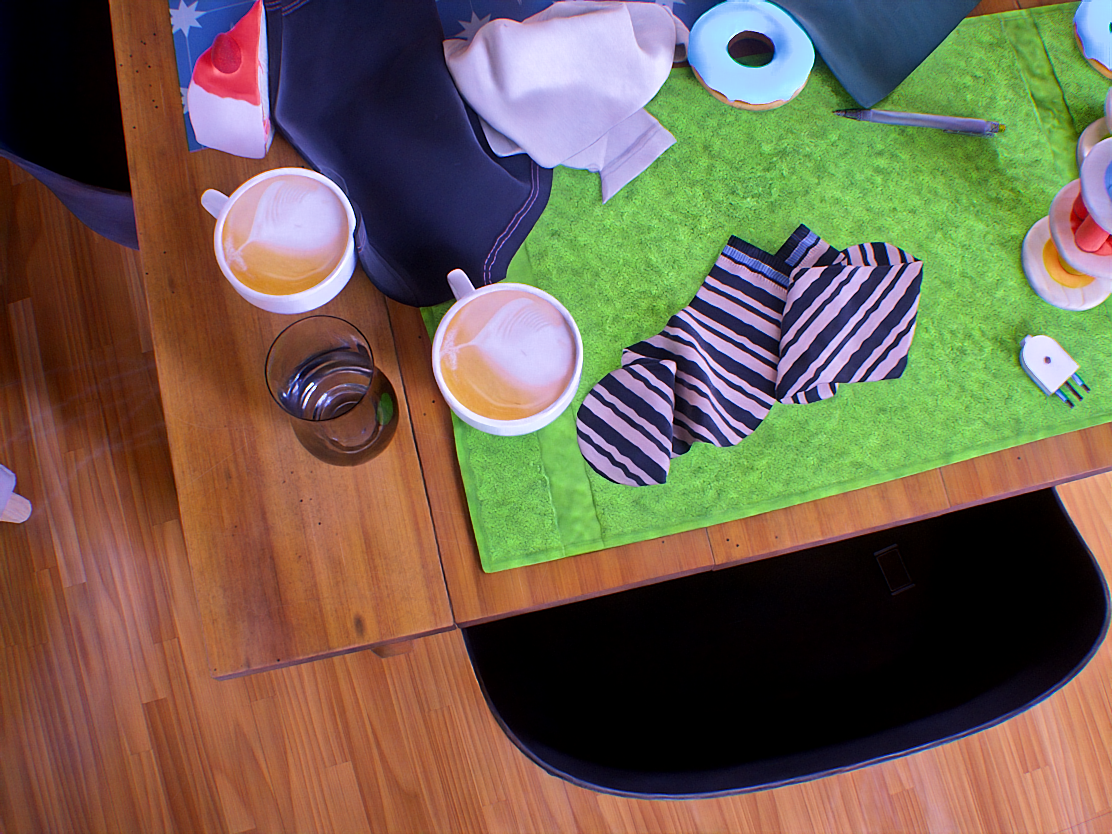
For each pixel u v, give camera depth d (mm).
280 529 1090
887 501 1087
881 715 1161
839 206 1140
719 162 1150
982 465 1093
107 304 1941
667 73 1164
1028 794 1767
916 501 1087
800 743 1128
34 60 1457
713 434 1075
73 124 1502
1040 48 1173
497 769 1788
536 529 1083
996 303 1119
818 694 1340
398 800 1781
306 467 1101
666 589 1388
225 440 1107
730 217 1139
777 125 1157
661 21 1166
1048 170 1146
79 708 1812
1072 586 1130
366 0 1184
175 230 1149
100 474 1885
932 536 1392
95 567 1856
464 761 1791
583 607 1384
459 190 1126
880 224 1136
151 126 1172
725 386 1102
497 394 1043
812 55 1141
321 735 1801
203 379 1119
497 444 1098
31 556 1860
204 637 1071
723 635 1376
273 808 1780
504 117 1126
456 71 1136
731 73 1130
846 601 1381
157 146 1167
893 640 1366
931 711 1108
